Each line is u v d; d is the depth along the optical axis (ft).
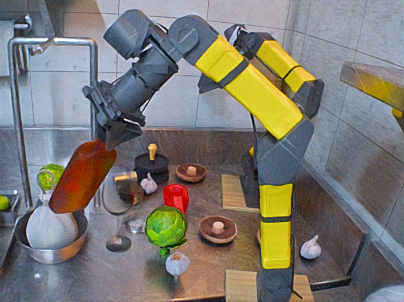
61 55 3.618
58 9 3.383
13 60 2.614
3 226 2.941
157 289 2.549
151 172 3.837
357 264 2.823
